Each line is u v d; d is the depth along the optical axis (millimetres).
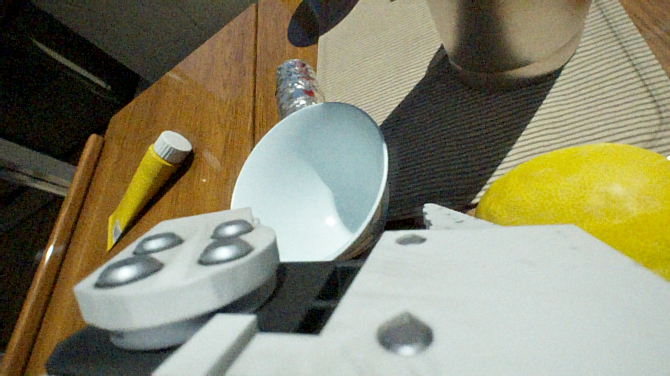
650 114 131
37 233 2573
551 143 146
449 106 183
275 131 156
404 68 214
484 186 154
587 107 145
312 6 321
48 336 336
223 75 364
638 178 79
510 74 156
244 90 323
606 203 80
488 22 129
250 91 317
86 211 421
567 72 156
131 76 2652
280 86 215
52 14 1865
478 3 122
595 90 146
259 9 384
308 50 291
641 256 76
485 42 139
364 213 172
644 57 141
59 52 2178
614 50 149
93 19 1922
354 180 174
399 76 214
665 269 75
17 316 2114
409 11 235
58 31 2223
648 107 133
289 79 212
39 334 349
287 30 327
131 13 1924
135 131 444
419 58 211
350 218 176
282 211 165
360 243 126
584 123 143
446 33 151
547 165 97
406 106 200
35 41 2062
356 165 166
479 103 174
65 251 399
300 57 293
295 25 323
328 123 149
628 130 133
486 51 144
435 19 151
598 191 82
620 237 77
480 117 170
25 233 2728
